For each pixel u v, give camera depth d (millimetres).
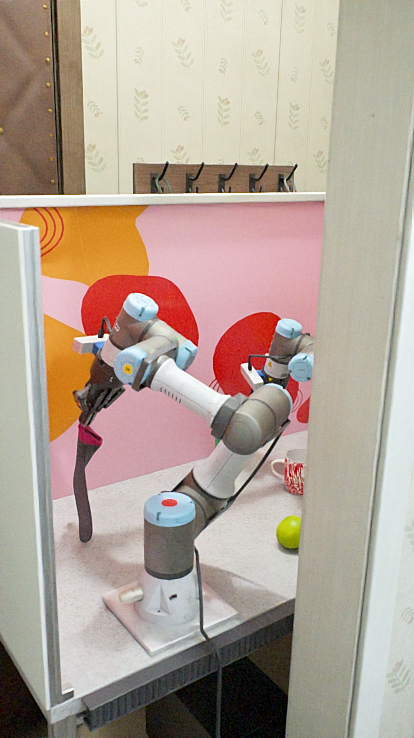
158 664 1101
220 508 1261
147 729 1739
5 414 941
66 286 1489
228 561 1382
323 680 1058
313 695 1085
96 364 1283
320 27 1994
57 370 1529
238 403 1089
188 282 1675
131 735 1741
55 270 1465
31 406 858
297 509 1594
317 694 1076
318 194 1497
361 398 899
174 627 1167
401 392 872
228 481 1227
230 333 1795
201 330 1737
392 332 849
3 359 910
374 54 797
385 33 780
